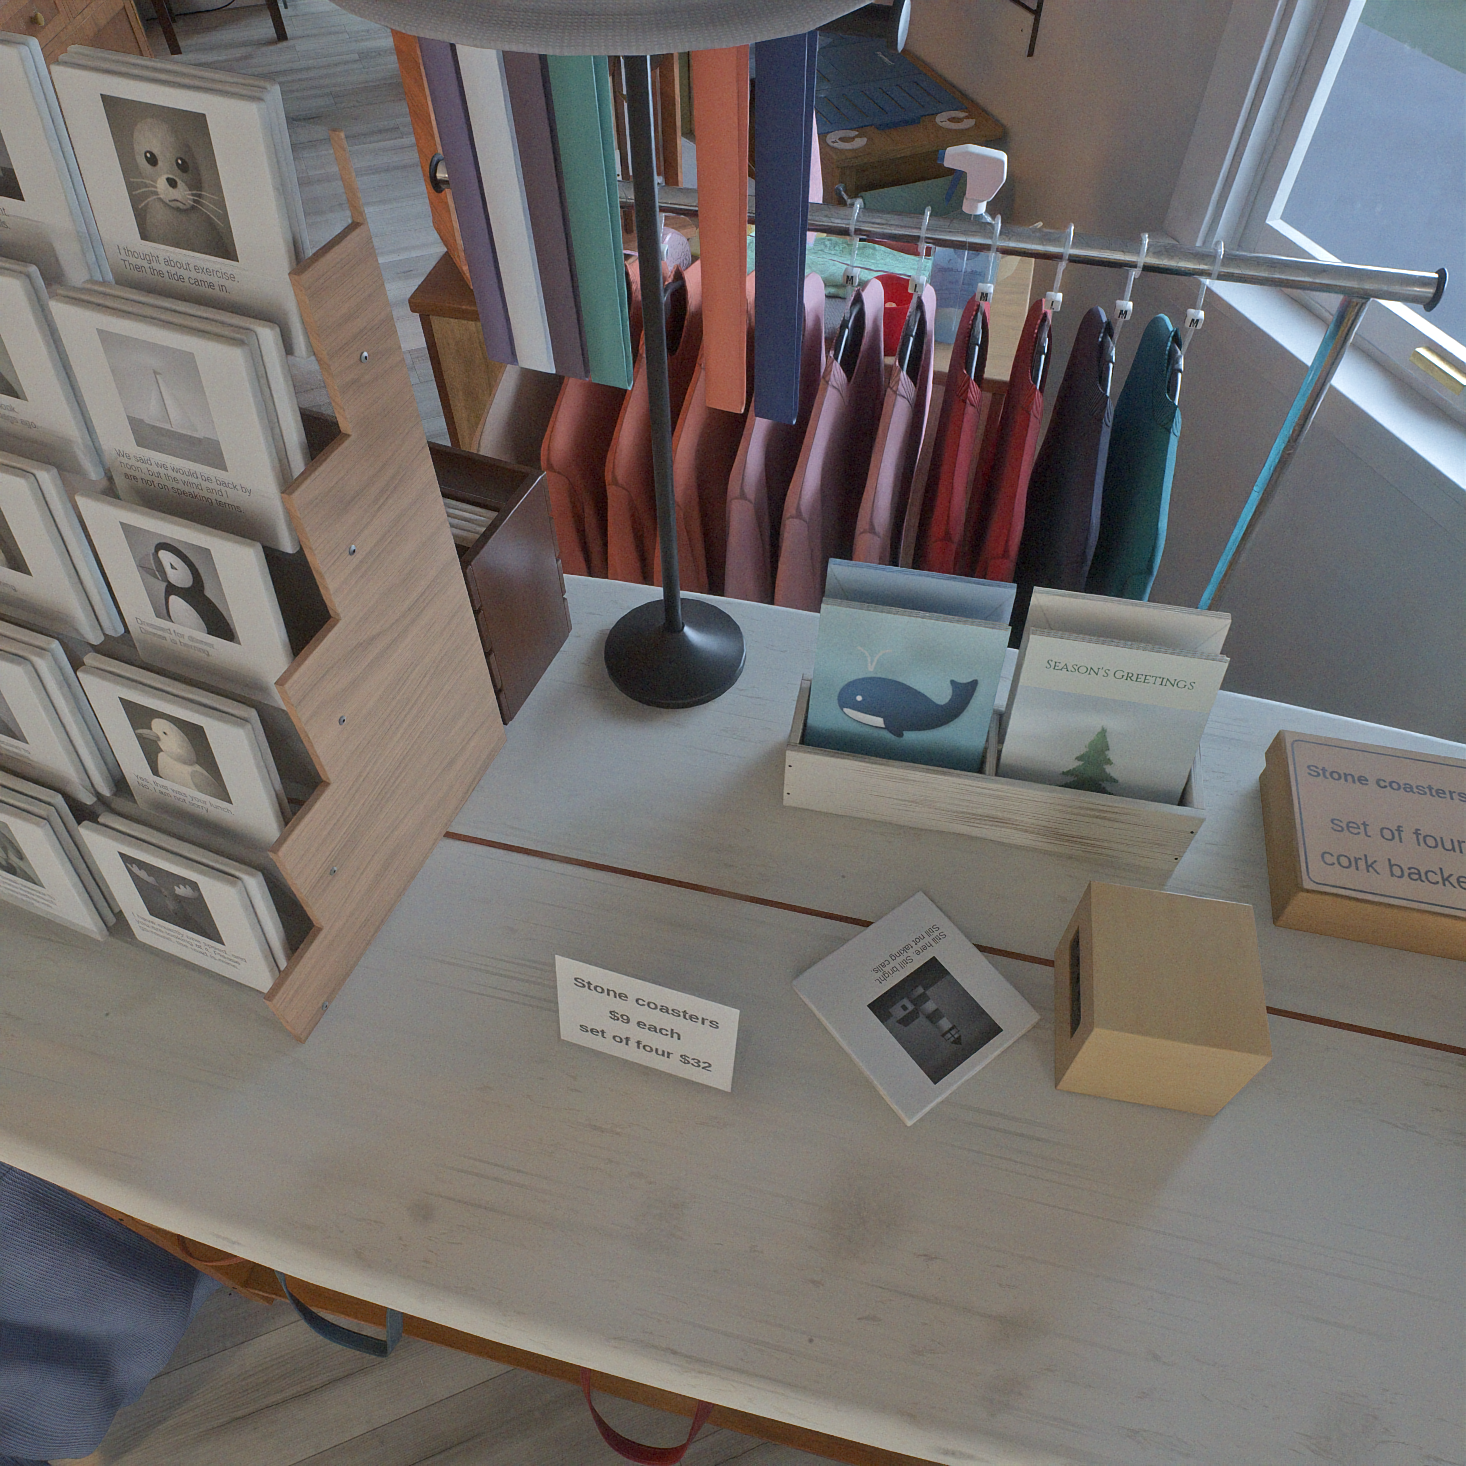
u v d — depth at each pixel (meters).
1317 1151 0.574
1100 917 0.566
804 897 0.670
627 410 1.155
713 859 0.687
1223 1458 0.490
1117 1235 0.548
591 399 1.208
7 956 0.645
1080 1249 0.544
